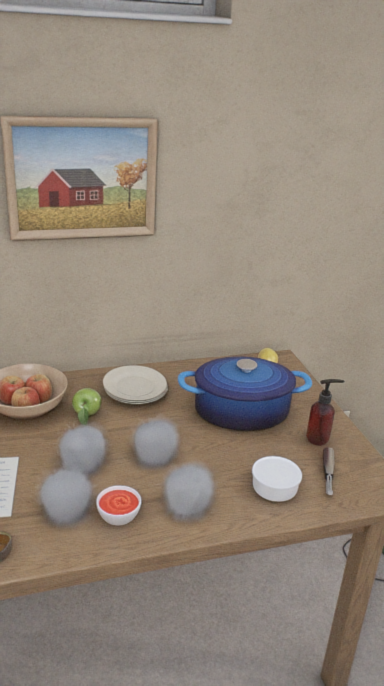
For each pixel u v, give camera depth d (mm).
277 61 1819
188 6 1809
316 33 1814
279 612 2199
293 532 1495
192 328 2151
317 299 2240
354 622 1821
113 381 1953
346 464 1714
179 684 1953
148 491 1575
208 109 1826
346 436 1823
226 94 1821
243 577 2319
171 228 1962
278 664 2030
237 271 2098
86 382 1988
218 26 1732
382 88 1946
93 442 1619
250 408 1773
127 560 1386
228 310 2158
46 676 1951
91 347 2076
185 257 2021
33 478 1592
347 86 1912
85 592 2222
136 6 1772
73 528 1455
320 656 2064
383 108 1977
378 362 2458
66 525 1462
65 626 2103
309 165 1995
